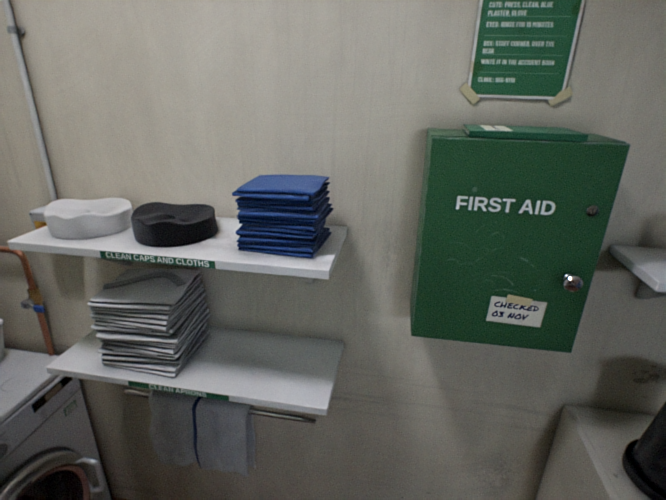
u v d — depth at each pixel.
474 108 0.855
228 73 0.920
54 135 1.058
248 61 0.903
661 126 0.806
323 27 0.851
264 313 1.142
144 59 0.943
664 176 0.837
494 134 0.732
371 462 1.278
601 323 0.976
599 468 0.891
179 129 0.990
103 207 1.009
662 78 0.777
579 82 0.804
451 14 0.801
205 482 1.461
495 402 1.113
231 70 0.917
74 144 1.057
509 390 1.091
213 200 1.043
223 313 1.168
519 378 1.072
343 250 1.028
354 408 1.210
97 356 1.048
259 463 1.372
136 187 1.070
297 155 0.961
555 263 0.790
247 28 0.878
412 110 0.879
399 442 1.227
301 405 0.899
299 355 1.065
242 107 0.943
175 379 0.971
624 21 0.755
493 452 1.177
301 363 1.034
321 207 0.834
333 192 0.978
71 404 1.318
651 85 0.784
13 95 1.037
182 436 1.230
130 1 0.901
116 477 1.546
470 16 0.796
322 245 0.878
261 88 0.919
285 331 1.152
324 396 0.926
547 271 0.799
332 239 0.914
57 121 1.041
